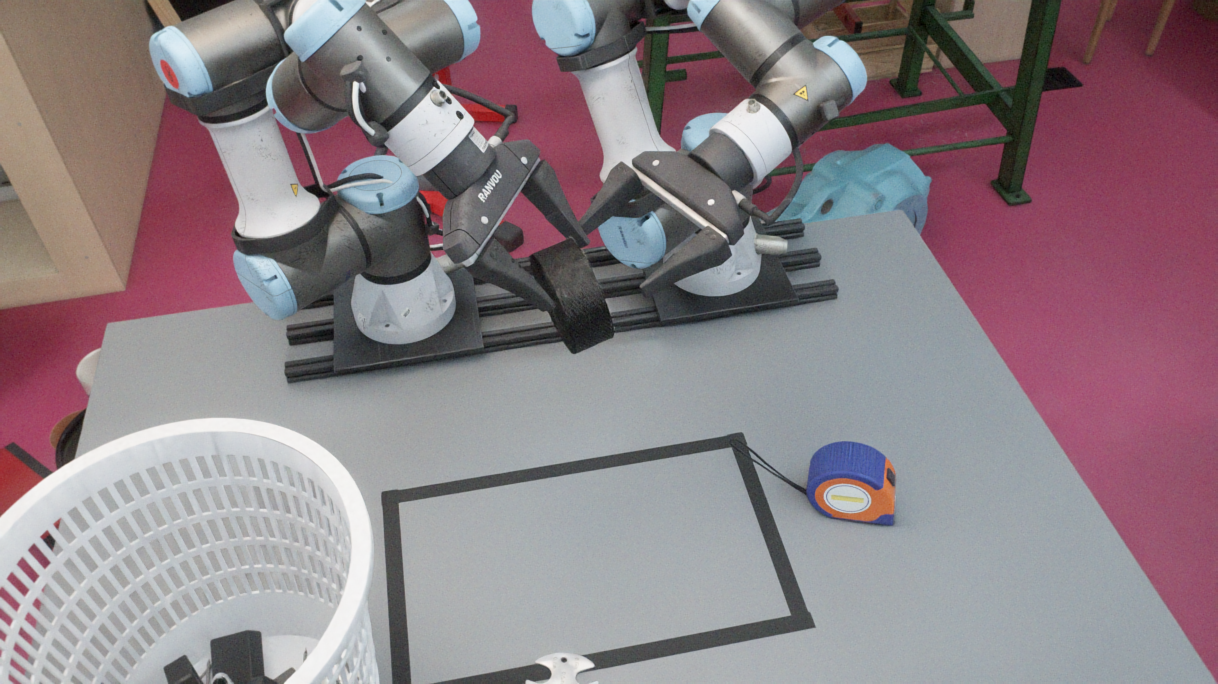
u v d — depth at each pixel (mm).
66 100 2322
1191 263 2519
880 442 1130
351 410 1178
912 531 1044
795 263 1333
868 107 3066
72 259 2421
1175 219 2648
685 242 1250
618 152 1081
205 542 1049
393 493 1090
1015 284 2473
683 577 1009
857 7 3538
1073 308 2408
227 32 917
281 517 861
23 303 2478
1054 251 2561
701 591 998
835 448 1026
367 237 1100
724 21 868
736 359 1227
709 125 1180
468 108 3027
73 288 2479
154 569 865
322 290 1086
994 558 1018
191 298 2491
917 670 933
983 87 2713
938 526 1047
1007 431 1138
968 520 1052
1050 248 2570
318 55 702
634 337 1258
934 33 2884
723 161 843
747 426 1150
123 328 1286
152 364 1239
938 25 2855
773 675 932
